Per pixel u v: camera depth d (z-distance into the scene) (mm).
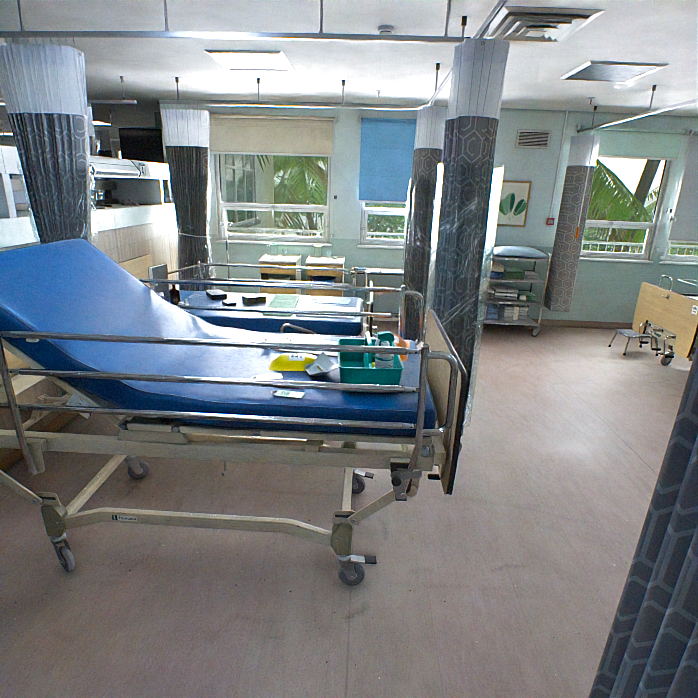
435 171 4059
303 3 2558
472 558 2303
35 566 2155
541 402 4059
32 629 1847
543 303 6310
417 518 2576
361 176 5838
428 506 2677
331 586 2115
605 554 2348
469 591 2110
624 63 3425
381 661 1779
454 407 1645
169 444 1818
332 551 2321
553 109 5480
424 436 1755
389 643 1853
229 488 2777
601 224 5991
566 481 2947
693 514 556
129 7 2669
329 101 5527
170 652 1783
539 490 2850
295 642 1844
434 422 1747
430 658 1796
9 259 1887
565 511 2665
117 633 1849
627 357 5270
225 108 5687
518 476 2986
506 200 5887
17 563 2166
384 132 5665
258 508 2614
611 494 2828
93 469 2907
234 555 2273
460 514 2618
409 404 1769
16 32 2438
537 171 5770
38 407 1710
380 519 2559
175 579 2120
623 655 696
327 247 6191
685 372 4869
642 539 628
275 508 2619
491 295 5878
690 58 3234
